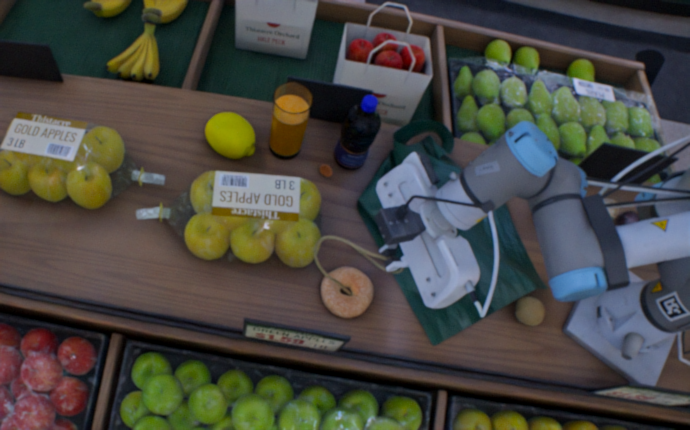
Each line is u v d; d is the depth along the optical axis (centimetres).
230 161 88.3
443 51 117.6
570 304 81.0
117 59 111.8
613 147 81.0
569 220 52.4
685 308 63.7
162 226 83.7
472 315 79.0
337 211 85.6
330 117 90.6
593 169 87.8
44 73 91.7
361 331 78.5
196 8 128.0
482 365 77.0
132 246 82.3
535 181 52.1
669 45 231.9
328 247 83.2
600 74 124.3
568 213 52.6
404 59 99.3
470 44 125.6
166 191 85.9
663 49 230.7
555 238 53.1
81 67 116.4
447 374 76.2
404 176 65.4
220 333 76.4
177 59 118.7
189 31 123.6
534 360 77.5
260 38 116.8
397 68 97.6
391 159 88.7
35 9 126.1
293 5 106.8
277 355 77.2
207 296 79.8
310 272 81.6
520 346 78.3
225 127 82.5
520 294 78.4
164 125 90.6
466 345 78.1
